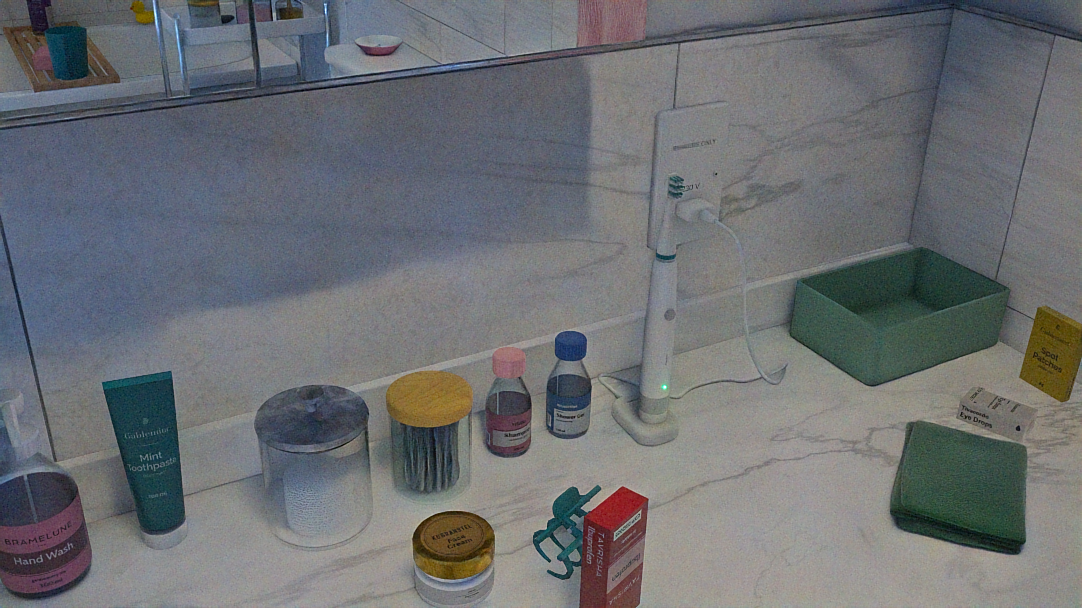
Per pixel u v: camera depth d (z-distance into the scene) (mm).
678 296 1158
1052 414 1085
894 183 1259
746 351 1184
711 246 1152
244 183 861
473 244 996
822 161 1183
